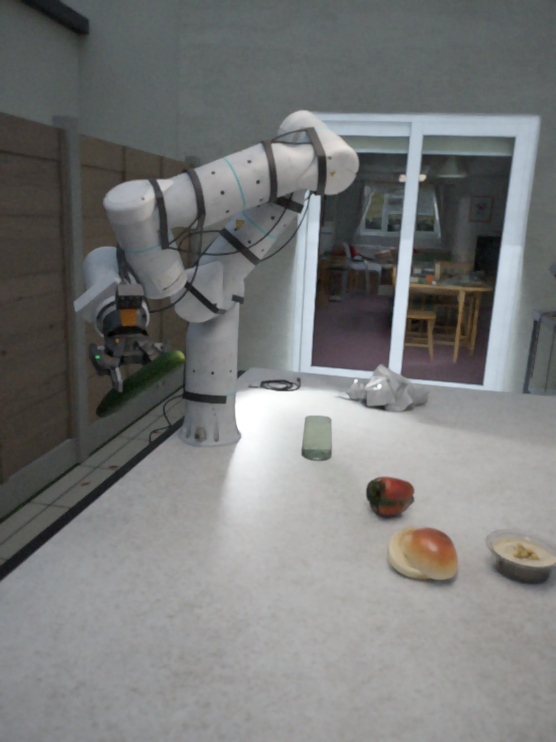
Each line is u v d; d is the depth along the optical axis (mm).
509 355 4567
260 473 1332
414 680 750
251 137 4578
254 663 766
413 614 876
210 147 4654
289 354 4903
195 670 750
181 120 4651
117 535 1053
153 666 754
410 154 4466
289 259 4729
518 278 4464
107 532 1061
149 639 801
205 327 1443
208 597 894
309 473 1344
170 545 1029
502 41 4112
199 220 1123
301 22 4330
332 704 707
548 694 737
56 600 872
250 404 1815
